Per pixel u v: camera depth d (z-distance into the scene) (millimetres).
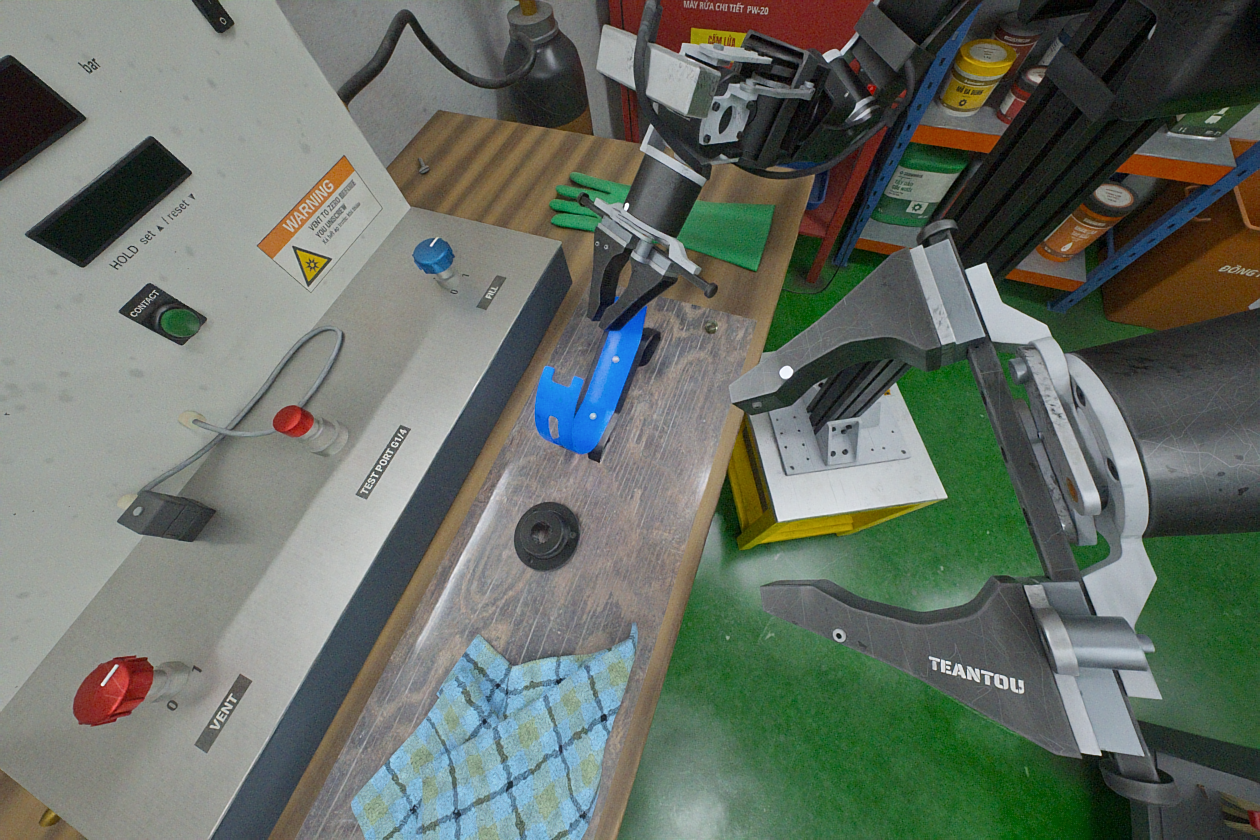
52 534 303
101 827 271
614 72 280
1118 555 114
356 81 460
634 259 370
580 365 471
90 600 334
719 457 415
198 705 296
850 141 424
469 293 439
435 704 332
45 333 273
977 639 120
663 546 382
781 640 1086
